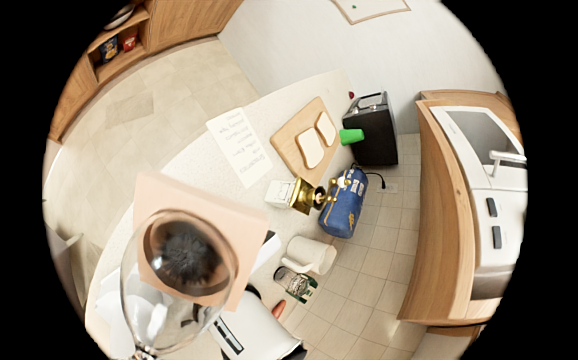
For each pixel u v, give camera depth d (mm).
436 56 252
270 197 335
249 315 198
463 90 237
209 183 258
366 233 531
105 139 428
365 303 332
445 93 341
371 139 595
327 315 366
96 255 334
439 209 159
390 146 552
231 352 127
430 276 123
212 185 263
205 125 1002
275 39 766
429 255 169
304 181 294
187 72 798
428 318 61
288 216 407
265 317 203
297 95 420
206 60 883
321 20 504
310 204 269
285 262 344
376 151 621
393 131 494
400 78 555
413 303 151
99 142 388
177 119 836
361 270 431
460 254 56
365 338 236
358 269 441
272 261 371
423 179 376
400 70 513
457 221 78
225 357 163
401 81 565
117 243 125
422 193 397
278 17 580
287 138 368
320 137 474
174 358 121
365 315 300
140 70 488
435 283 92
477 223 57
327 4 373
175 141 850
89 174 345
